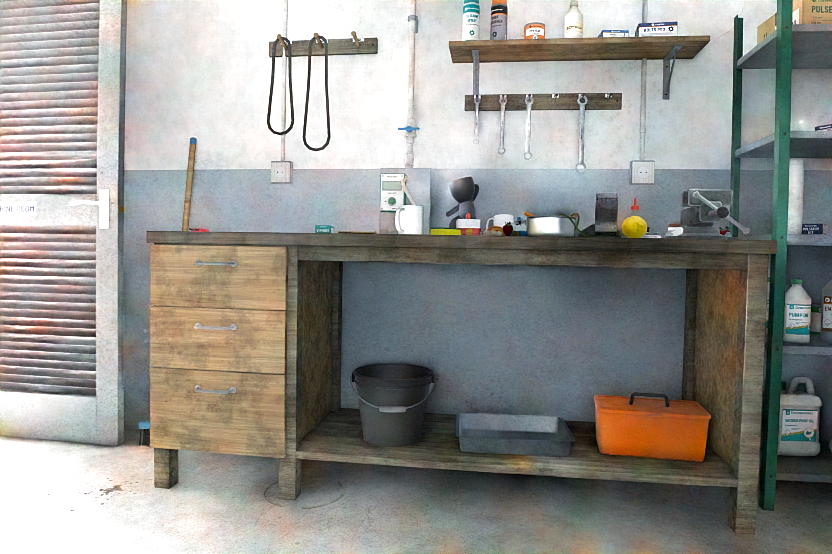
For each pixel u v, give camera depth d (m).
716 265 1.724
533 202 2.370
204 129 2.562
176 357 1.949
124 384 2.652
